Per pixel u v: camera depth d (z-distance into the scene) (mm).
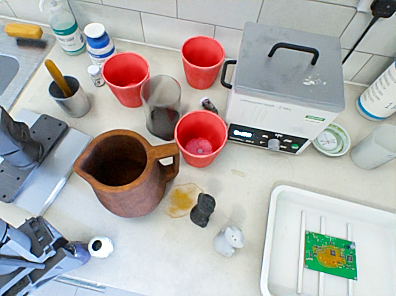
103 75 546
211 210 410
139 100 599
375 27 552
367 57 621
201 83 629
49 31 732
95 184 352
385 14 484
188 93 656
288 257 486
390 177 576
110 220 503
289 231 508
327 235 508
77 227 494
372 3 491
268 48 464
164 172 463
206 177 554
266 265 439
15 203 490
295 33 486
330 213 525
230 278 467
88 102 607
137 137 396
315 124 464
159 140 589
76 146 551
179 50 720
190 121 532
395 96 561
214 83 675
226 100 652
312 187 556
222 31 639
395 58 609
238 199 535
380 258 493
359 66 648
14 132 418
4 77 772
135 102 599
